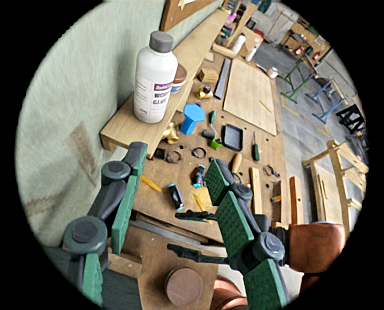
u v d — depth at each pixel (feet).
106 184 0.268
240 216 0.279
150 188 1.868
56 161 0.653
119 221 0.200
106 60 0.698
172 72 0.809
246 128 3.051
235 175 2.395
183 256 0.972
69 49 0.451
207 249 4.172
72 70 0.521
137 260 1.155
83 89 0.638
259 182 2.406
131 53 0.897
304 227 0.694
